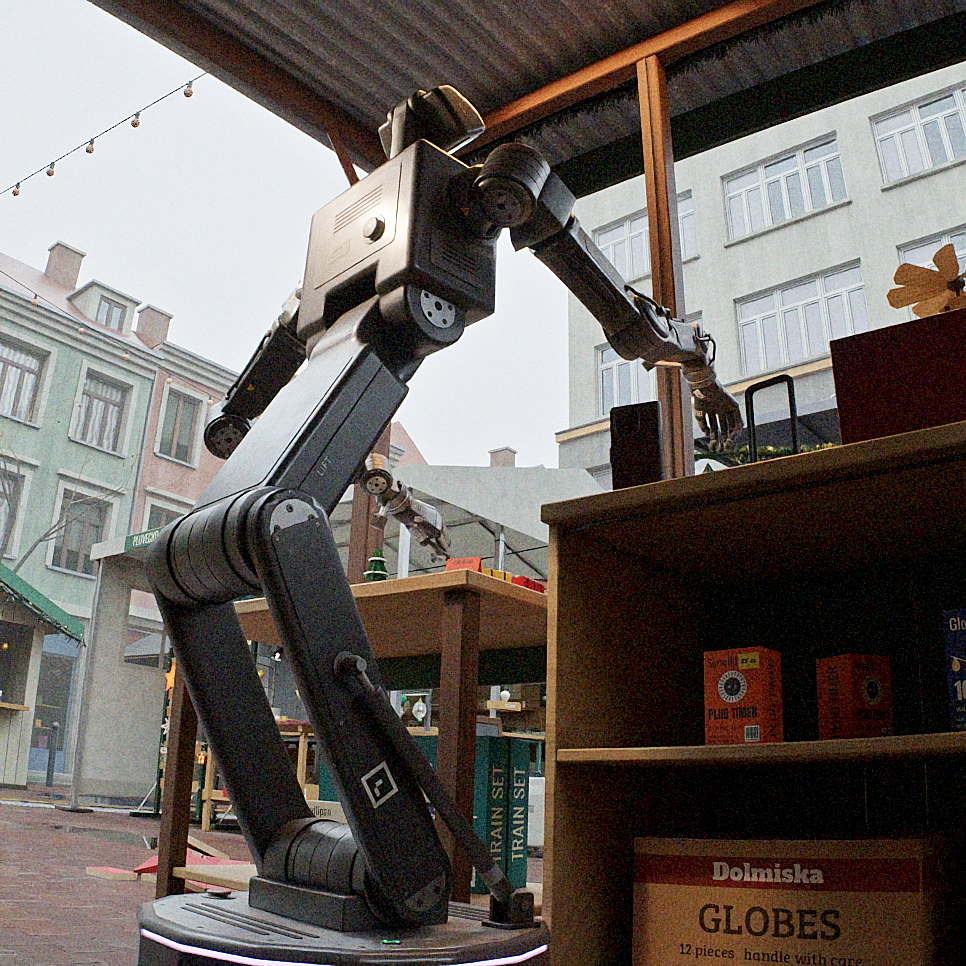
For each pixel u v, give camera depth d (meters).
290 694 7.628
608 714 1.458
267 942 0.858
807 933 1.109
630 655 1.549
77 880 2.888
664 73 2.356
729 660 1.271
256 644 7.146
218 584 1.032
